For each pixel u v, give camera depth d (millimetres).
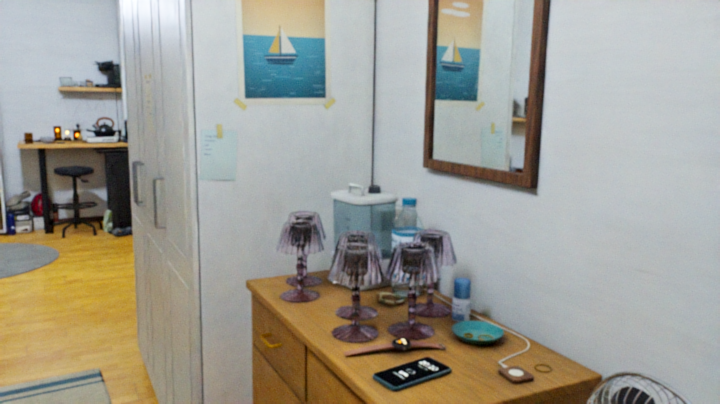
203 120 1763
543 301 1368
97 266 5007
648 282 1124
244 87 1801
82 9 6405
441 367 1203
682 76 1040
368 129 2010
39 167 6046
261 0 1784
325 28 1886
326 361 1275
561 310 1321
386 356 1272
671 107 1062
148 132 2447
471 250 1593
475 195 1563
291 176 1913
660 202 1091
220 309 1876
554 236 1325
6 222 6133
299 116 1894
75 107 6515
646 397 843
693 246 1042
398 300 1585
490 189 1508
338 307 1565
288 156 1898
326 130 1943
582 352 1276
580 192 1253
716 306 1013
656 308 1113
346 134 1977
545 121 1328
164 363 2445
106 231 6265
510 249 1456
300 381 1458
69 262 5117
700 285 1035
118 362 3219
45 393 2874
